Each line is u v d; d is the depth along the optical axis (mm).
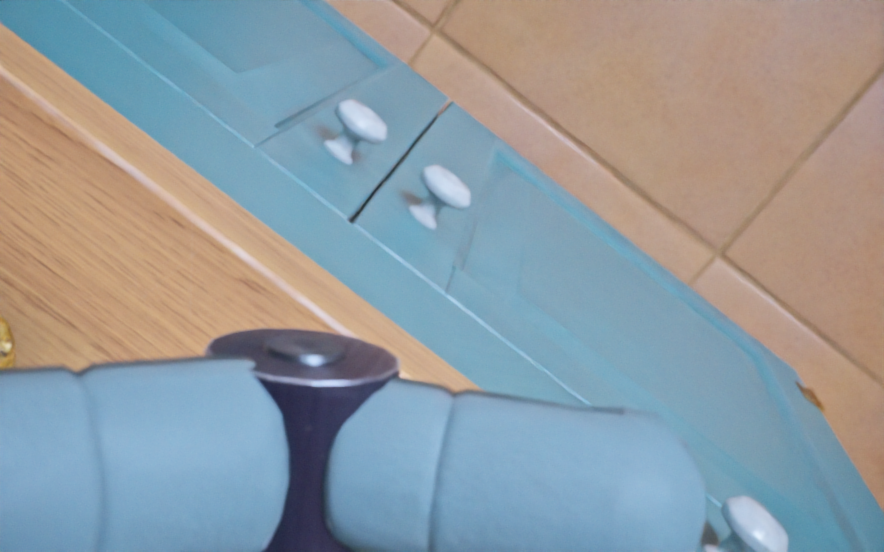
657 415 78
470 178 881
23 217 383
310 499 76
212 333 387
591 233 1054
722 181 1250
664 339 871
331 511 76
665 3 1208
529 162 1155
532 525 73
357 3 1241
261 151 578
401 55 1250
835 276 1264
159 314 387
